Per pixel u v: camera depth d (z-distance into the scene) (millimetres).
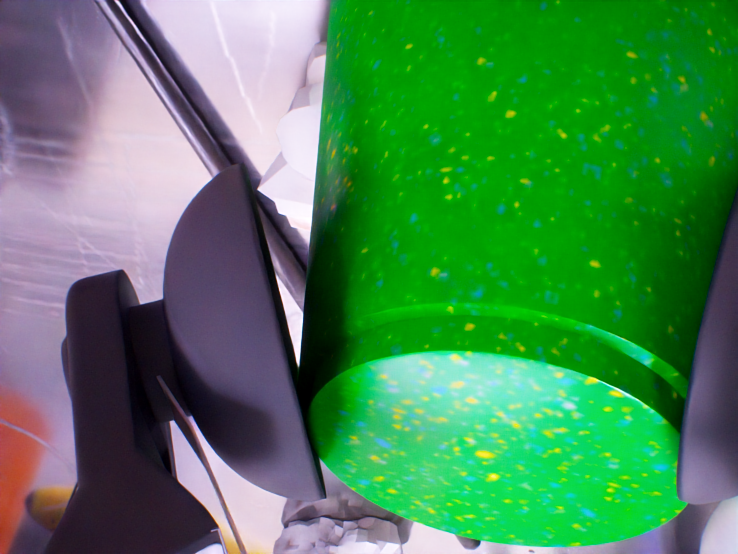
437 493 167
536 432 149
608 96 148
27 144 299
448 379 143
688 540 399
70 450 432
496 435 151
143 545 125
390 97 157
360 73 164
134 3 255
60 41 268
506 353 137
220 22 255
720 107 154
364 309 145
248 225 139
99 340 143
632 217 144
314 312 155
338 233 155
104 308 146
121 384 139
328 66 178
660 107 150
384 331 145
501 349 138
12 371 393
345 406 153
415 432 155
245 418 140
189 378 144
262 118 276
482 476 160
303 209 262
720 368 130
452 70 153
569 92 148
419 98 154
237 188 144
